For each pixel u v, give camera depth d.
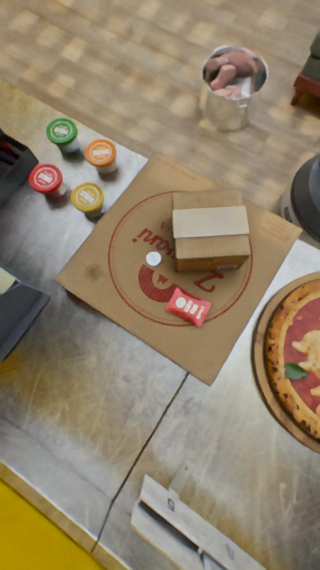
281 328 0.442
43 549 0.309
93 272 0.453
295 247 0.510
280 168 1.592
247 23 1.884
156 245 0.463
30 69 1.813
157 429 0.435
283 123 1.673
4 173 0.523
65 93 1.760
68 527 0.338
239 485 0.414
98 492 0.410
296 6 1.910
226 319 0.430
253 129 1.666
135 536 0.375
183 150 1.635
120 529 0.370
